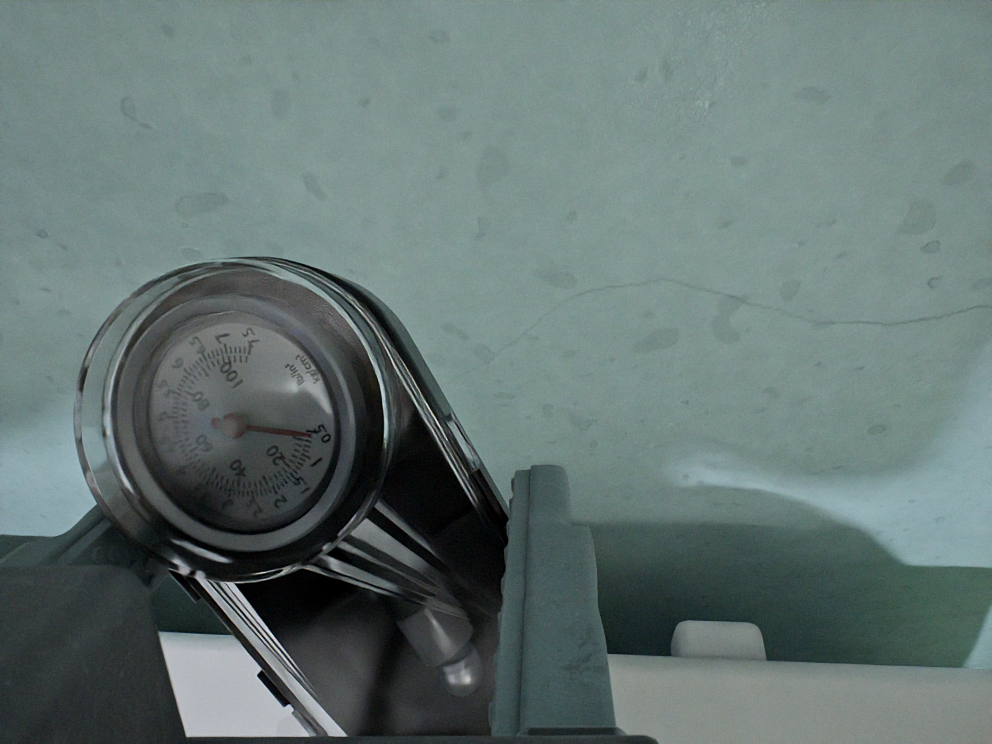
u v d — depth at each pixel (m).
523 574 0.104
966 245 0.277
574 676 0.082
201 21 0.232
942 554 0.465
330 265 0.310
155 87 0.251
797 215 0.273
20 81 0.253
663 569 0.509
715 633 0.387
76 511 0.507
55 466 0.461
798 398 0.355
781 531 0.457
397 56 0.236
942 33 0.218
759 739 0.327
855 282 0.296
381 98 0.248
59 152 0.275
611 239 0.288
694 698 0.342
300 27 0.231
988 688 0.335
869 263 0.288
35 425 0.425
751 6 0.216
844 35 0.221
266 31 0.233
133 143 0.269
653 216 0.278
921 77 0.229
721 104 0.241
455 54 0.234
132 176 0.281
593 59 0.232
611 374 0.351
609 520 0.461
